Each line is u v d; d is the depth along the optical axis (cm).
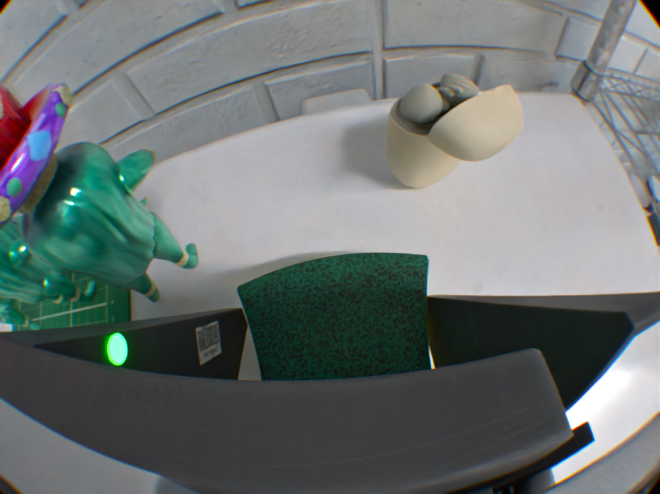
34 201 5.4
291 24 19.6
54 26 10.8
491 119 7.8
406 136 10.4
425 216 14.0
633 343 9.6
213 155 17.1
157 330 5.6
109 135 24.5
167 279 14.6
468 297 8.1
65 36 12.2
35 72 13.1
